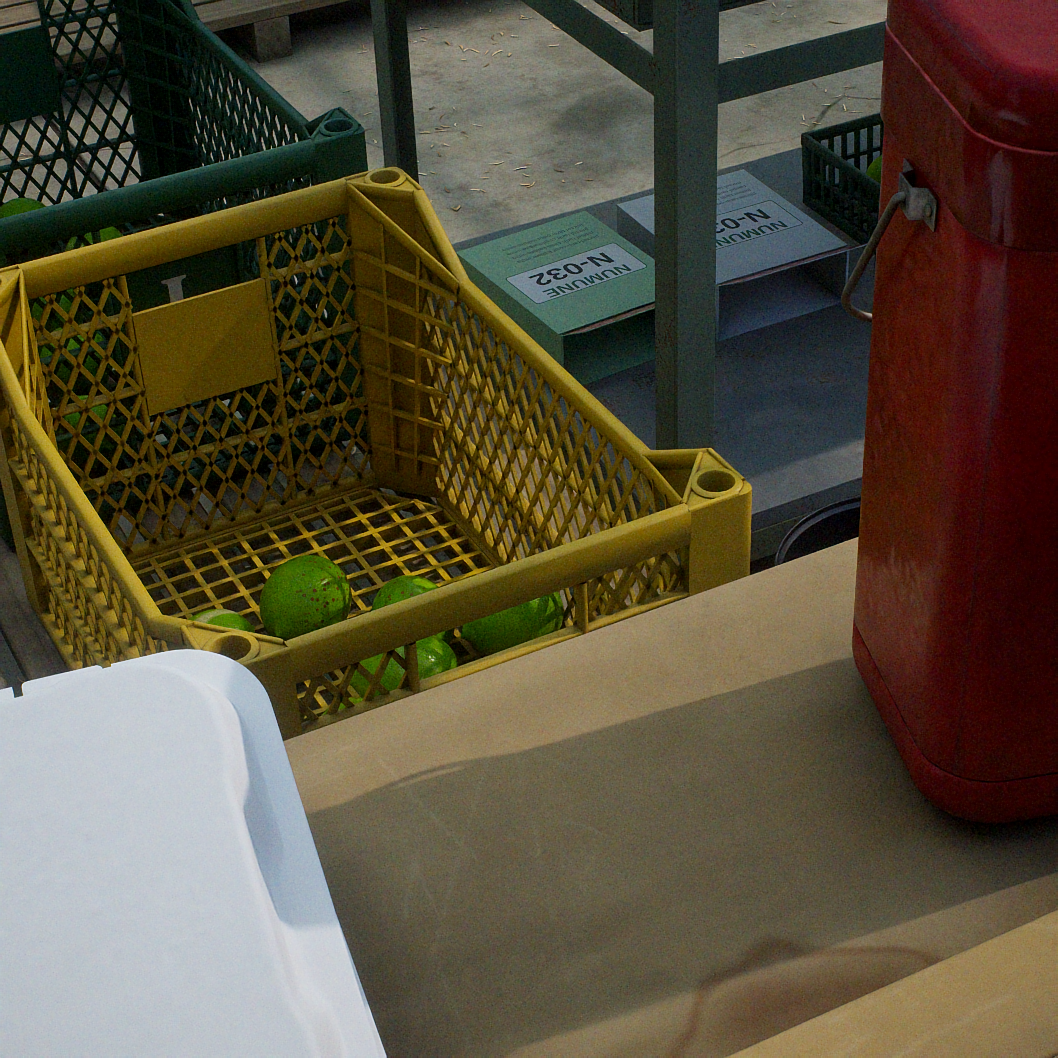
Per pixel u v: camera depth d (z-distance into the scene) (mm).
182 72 2169
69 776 663
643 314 2397
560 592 1747
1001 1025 537
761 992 726
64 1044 608
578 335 2366
